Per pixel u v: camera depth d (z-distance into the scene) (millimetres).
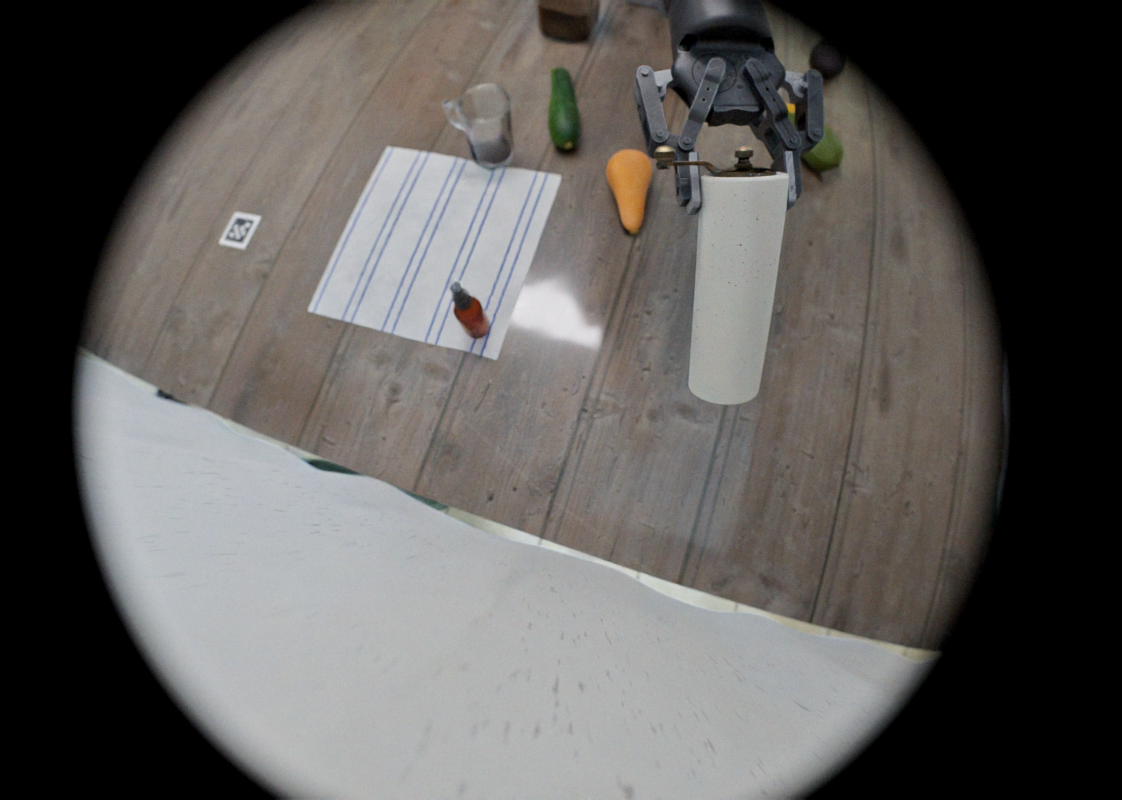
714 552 507
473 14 743
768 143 270
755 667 284
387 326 602
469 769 89
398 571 243
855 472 512
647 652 230
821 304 563
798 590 488
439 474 552
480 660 150
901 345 542
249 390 599
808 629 1208
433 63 715
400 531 359
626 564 511
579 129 615
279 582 165
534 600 258
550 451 547
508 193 635
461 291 475
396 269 621
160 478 215
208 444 413
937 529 486
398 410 574
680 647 271
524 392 567
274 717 82
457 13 748
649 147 276
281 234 655
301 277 633
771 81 248
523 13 732
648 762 118
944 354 534
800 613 482
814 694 241
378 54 736
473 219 629
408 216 640
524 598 255
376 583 208
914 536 488
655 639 263
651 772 112
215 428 546
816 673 286
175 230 684
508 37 717
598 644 217
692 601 1257
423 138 674
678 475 529
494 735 106
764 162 618
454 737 99
